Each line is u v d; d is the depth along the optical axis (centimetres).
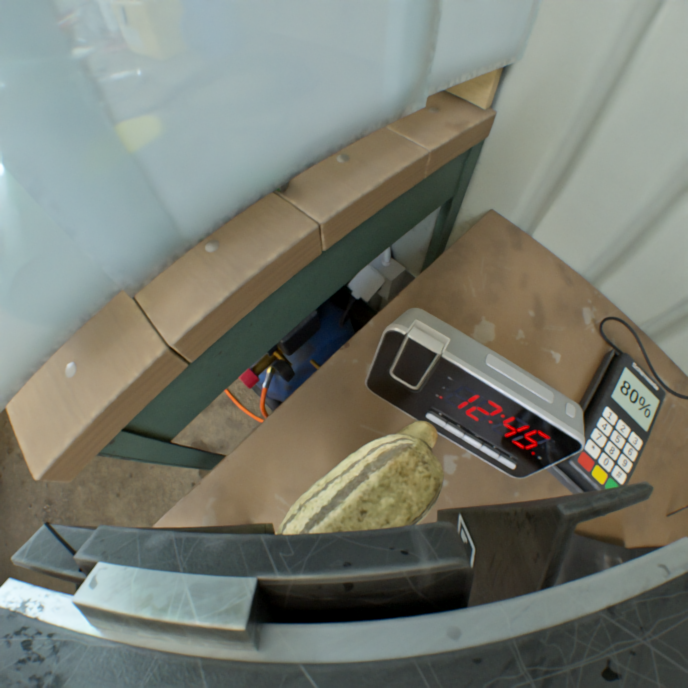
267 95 29.8
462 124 29.0
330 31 34.4
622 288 34.5
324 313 76.0
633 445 26.4
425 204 37.0
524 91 27.1
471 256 38.4
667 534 25.7
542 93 25.9
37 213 15.9
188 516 27.2
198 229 23.2
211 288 21.2
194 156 20.7
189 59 37.3
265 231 23.0
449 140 28.1
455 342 24.1
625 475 25.4
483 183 40.3
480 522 7.6
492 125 32.9
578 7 17.3
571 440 21.2
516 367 23.8
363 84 32.1
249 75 33.6
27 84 35.8
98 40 48.8
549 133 28.7
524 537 5.3
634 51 17.4
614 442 26.6
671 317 31.9
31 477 93.2
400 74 33.5
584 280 37.7
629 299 34.6
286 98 29.7
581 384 32.4
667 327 33.0
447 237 51.9
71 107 27.9
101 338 19.8
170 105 31.4
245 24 41.7
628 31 16.6
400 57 31.8
